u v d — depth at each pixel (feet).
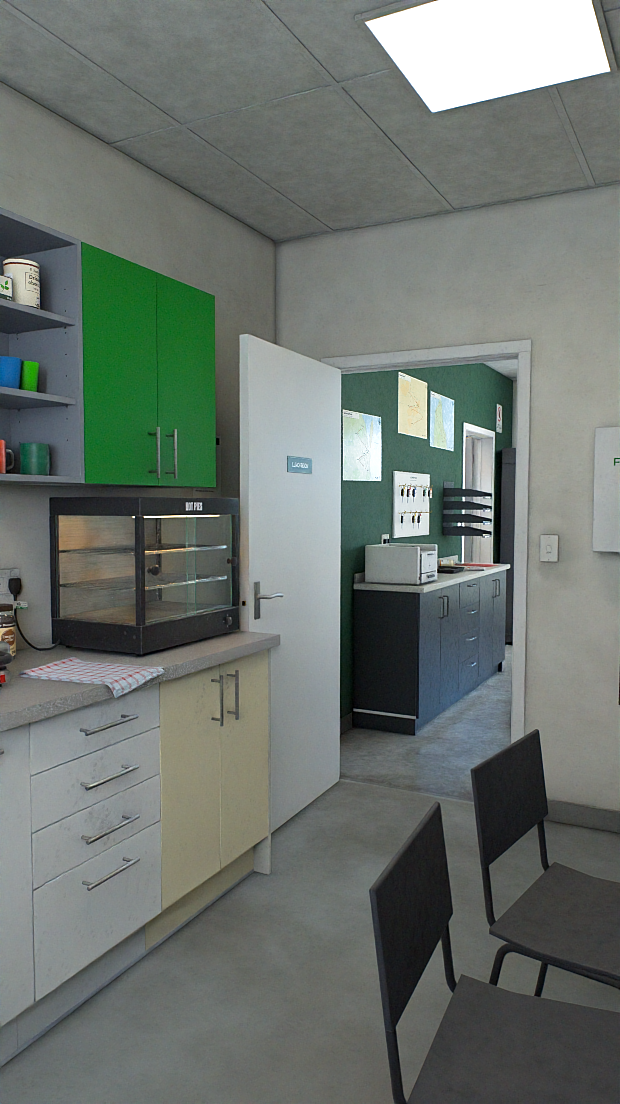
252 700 9.358
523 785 6.493
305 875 9.802
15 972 6.294
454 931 8.522
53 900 6.633
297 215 11.931
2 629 7.864
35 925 6.465
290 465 11.187
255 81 8.156
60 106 8.678
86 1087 6.230
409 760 14.224
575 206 10.962
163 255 10.555
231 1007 7.225
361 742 15.296
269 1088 6.224
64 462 7.943
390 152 9.792
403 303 12.173
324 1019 7.060
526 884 9.582
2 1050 6.472
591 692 11.200
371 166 10.198
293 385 11.223
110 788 7.215
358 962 7.940
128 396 8.448
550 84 8.126
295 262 12.983
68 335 7.833
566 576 11.274
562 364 11.149
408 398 18.725
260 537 10.485
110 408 8.208
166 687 7.900
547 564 11.386
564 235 11.048
